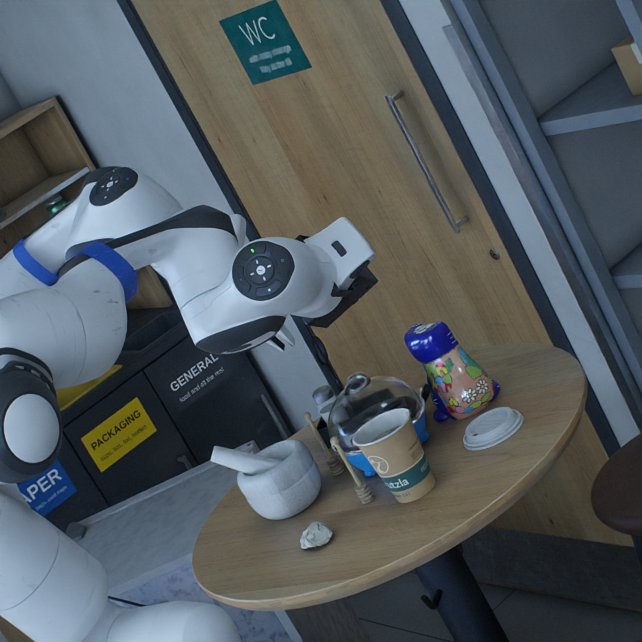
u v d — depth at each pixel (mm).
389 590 4319
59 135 4351
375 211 3429
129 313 4644
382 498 2157
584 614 3693
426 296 3474
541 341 3239
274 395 4364
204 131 3795
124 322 1636
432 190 3220
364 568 1986
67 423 3990
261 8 3298
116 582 2985
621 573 3525
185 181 4022
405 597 4234
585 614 3690
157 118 3938
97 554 3177
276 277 1714
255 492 2229
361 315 3740
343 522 2149
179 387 4175
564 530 3608
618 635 3533
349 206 3498
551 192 2959
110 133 4189
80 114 4261
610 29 3090
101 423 4045
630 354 3064
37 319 1550
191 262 1778
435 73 2982
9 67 4438
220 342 1775
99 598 1558
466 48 2876
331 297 1834
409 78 3056
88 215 1960
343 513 2177
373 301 3660
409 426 2076
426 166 3126
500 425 2138
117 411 4071
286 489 2223
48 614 1526
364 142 3305
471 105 2960
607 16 3086
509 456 2075
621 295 3091
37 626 1534
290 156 3563
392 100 3082
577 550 3614
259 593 2072
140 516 3258
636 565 3457
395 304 3594
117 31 3831
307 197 3611
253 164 3710
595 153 3058
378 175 3338
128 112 4039
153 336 4400
